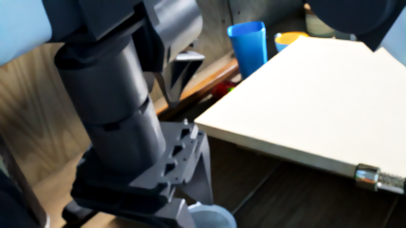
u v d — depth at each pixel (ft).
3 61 0.590
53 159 1.919
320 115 1.439
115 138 0.877
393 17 0.596
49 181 1.840
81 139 2.031
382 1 0.559
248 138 1.439
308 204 1.334
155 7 0.899
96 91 0.786
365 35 0.667
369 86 1.538
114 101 0.815
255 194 1.451
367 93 1.494
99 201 0.983
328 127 1.360
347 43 1.968
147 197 0.998
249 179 1.531
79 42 0.727
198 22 0.992
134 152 0.920
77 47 0.771
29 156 1.809
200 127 1.610
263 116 1.529
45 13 0.610
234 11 2.781
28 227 0.427
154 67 0.967
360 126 1.316
